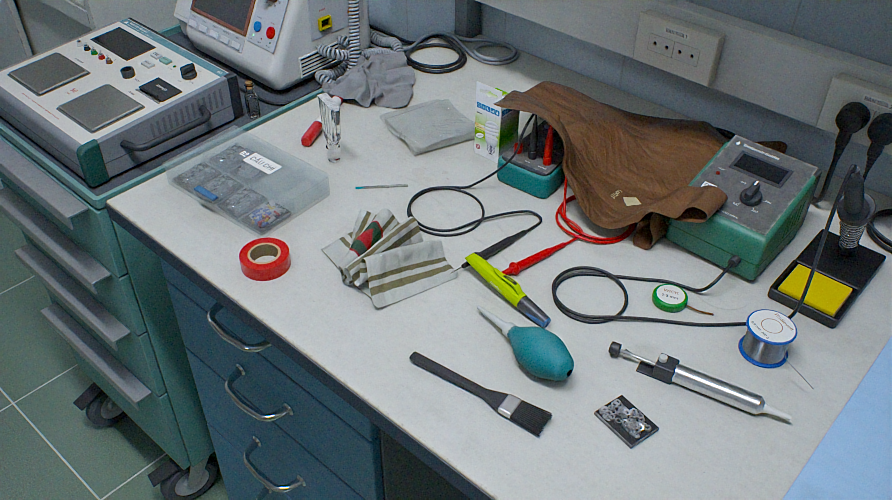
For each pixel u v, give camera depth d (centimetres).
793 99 110.5
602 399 87.4
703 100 129.1
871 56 108.7
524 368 90.7
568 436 83.7
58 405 199.6
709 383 86.6
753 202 99.7
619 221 107.1
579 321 96.1
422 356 90.5
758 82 112.8
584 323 96.0
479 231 108.9
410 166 120.3
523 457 81.7
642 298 99.3
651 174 118.0
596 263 104.1
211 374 133.6
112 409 191.5
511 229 109.3
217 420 143.9
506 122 117.8
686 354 92.4
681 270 103.2
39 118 128.7
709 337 94.4
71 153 124.6
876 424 84.9
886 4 104.4
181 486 175.2
